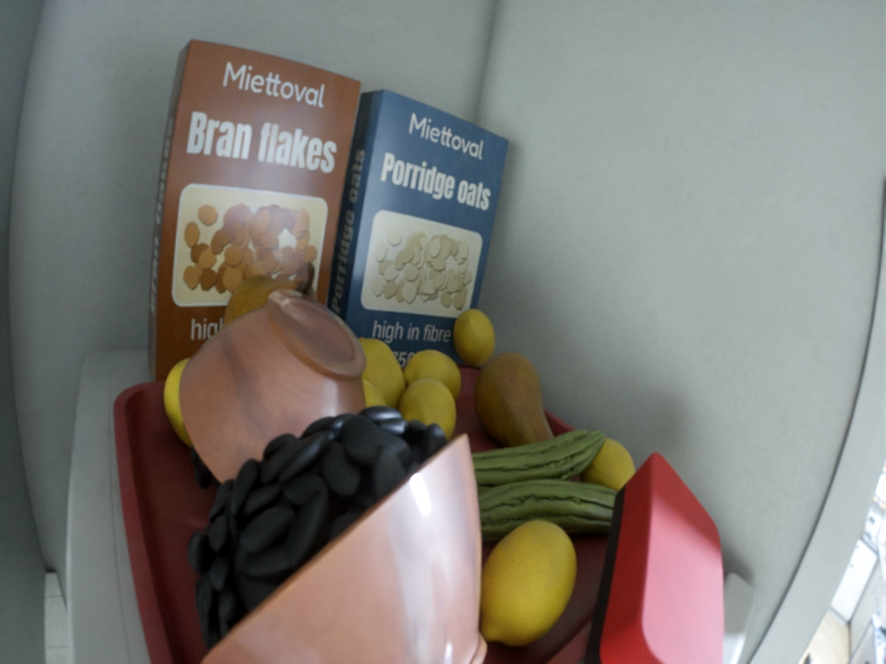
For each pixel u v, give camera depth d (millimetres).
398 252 510
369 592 121
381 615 123
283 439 163
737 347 385
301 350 235
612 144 500
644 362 488
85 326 444
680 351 447
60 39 301
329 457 144
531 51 589
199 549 140
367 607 121
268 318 243
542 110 586
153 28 375
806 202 293
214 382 233
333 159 433
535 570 224
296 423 233
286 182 409
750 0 292
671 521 240
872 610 1972
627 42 456
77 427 300
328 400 245
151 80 400
